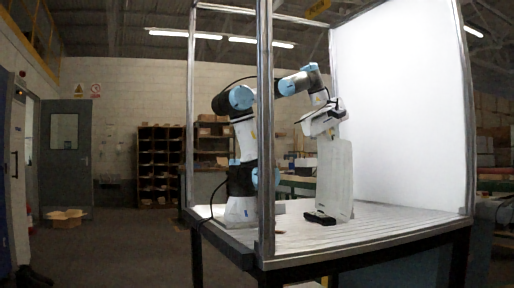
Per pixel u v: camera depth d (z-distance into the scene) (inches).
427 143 50.07
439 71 46.94
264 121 29.05
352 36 67.84
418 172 51.94
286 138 342.28
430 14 47.34
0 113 86.00
